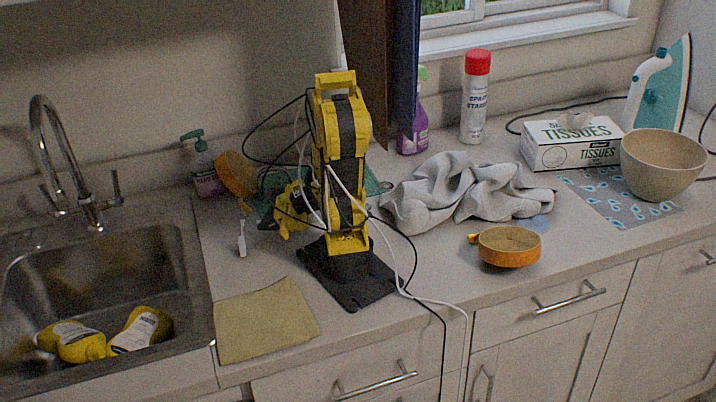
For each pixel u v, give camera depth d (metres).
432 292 1.076
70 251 1.242
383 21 0.918
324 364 1.039
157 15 1.193
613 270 1.200
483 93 1.429
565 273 1.117
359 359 1.067
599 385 1.483
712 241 1.279
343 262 1.055
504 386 1.327
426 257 1.157
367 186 1.365
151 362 0.965
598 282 1.205
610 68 1.688
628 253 1.157
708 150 1.432
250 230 1.250
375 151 1.502
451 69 1.522
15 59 1.144
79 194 1.221
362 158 0.899
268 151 1.445
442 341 1.126
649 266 1.242
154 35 1.214
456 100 1.559
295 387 1.048
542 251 1.157
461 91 1.550
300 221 1.036
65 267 1.257
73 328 1.213
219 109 1.359
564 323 1.249
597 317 1.284
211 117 1.363
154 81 1.268
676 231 1.191
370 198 1.331
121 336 1.199
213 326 1.022
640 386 1.599
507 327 1.179
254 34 1.288
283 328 1.008
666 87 1.369
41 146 0.962
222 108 1.360
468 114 1.465
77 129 1.267
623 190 1.317
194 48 1.258
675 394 1.705
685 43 1.334
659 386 1.647
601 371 1.442
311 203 1.143
